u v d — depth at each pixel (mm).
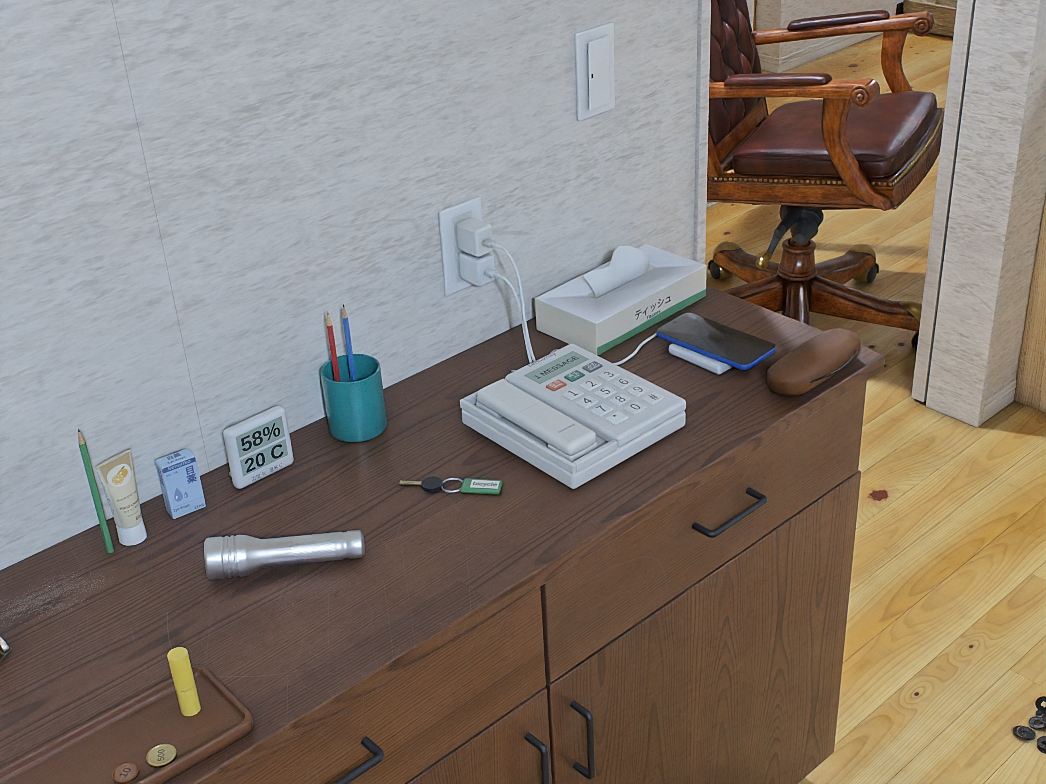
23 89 1273
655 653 1637
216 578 1390
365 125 1564
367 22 1515
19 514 1434
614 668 1585
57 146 1317
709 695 1769
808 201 3045
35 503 1443
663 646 1644
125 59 1333
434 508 1496
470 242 1695
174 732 1208
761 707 1886
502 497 1507
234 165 1462
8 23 1242
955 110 2759
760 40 3368
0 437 1386
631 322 1803
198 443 1563
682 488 1523
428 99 1615
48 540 1470
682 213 2031
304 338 1615
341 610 1352
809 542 1808
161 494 1547
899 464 2920
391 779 1369
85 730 1208
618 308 1781
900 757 2198
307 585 1389
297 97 1487
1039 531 2693
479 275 1712
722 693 1792
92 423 1456
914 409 3109
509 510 1485
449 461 1576
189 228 1452
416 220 1671
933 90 5012
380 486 1538
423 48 1582
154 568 1427
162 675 1282
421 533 1457
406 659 1297
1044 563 2606
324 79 1503
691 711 1751
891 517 2758
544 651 1487
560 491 1512
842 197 2993
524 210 1795
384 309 1687
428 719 1376
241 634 1328
